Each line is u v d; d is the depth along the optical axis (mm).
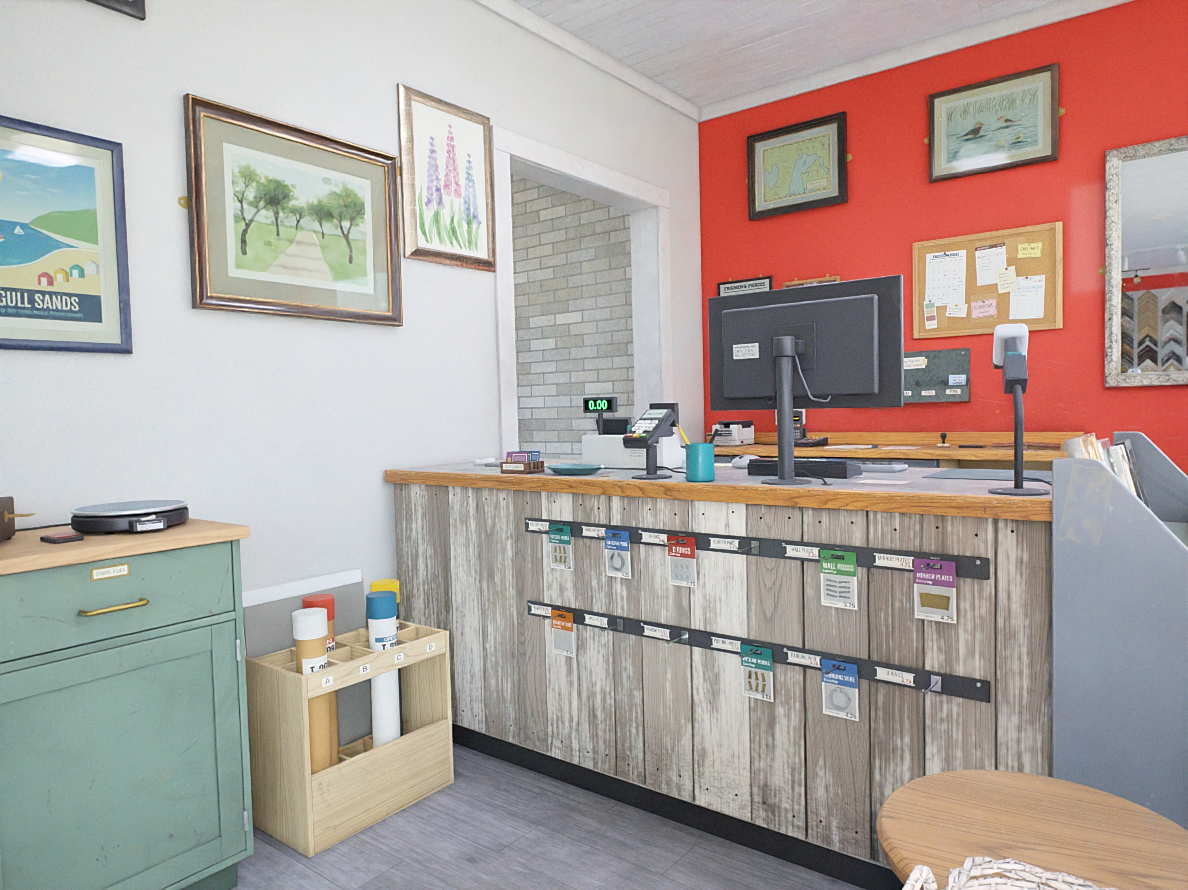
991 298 3443
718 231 4260
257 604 2239
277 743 2024
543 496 2240
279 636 2279
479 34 3000
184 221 2135
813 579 1758
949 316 3552
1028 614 1498
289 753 1991
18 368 1837
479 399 3011
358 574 2514
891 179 3690
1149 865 762
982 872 582
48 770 1510
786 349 1831
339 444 2523
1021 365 1581
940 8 3264
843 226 3840
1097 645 983
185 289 2138
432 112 2796
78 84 1932
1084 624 990
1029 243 3333
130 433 2030
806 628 1774
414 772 2219
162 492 2094
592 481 2100
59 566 1518
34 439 1863
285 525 2376
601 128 3611
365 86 2593
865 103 3746
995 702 1544
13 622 1459
